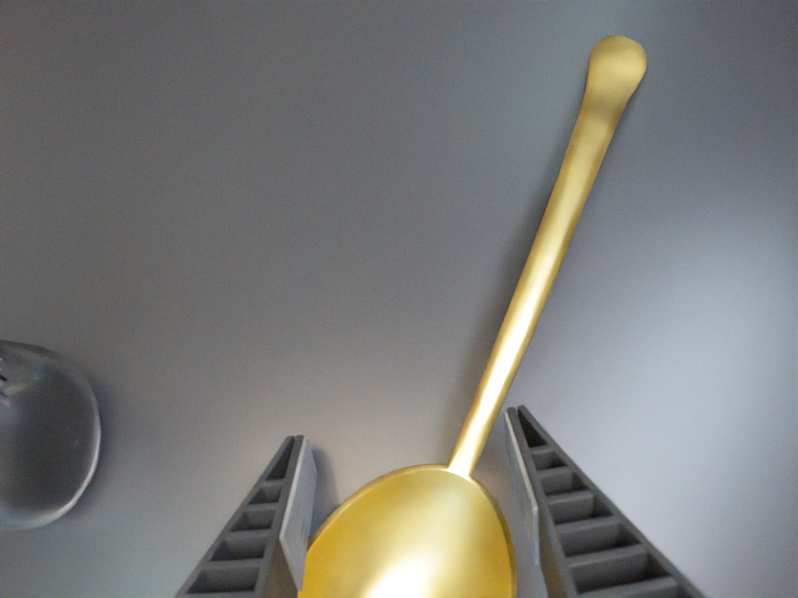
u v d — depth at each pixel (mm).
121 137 204
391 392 164
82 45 226
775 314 163
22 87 221
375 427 161
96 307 180
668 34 204
